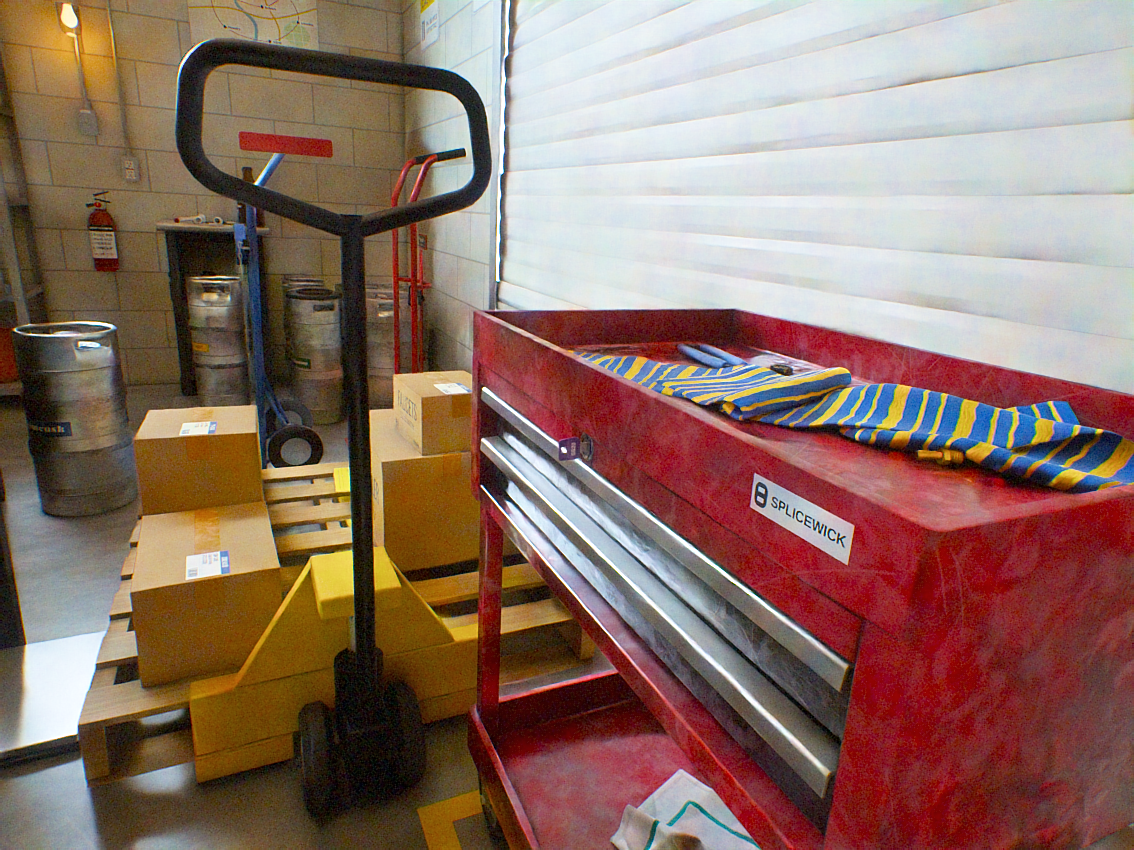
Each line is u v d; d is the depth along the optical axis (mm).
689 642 559
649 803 1098
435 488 1797
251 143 889
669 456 558
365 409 1033
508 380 886
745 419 732
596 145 1919
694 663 552
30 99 3415
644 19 1669
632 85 1731
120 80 3510
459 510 1843
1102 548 413
